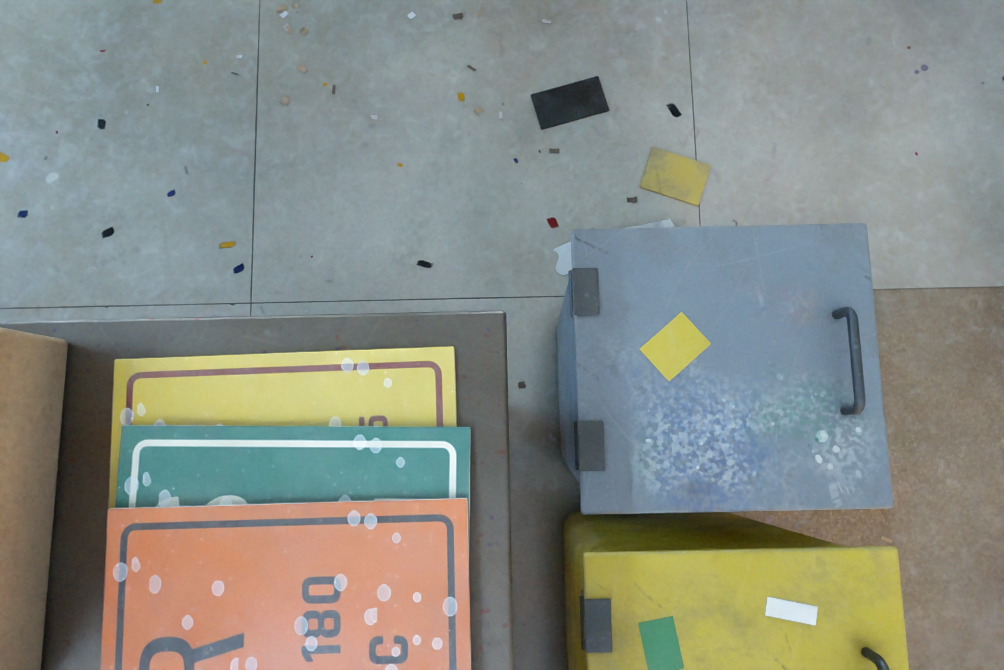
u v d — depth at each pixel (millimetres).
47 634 383
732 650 633
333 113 1185
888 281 1138
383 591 371
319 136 1180
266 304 1141
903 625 635
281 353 399
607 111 1182
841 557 644
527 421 1112
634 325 675
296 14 1211
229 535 375
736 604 639
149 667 366
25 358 367
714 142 1173
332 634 368
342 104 1188
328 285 1144
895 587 640
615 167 1169
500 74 1193
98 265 1152
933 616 1066
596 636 634
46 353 384
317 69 1197
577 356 672
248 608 370
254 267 1149
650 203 1160
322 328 405
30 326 407
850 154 1169
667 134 1176
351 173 1171
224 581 372
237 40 1205
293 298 1142
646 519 937
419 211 1161
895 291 1136
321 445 386
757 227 688
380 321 406
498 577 386
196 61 1200
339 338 405
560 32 1203
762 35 1199
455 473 384
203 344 405
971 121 1175
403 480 383
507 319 1134
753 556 645
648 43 1199
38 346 377
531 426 1110
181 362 398
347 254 1151
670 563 644
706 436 660
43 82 1197
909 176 1163
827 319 674
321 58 1199
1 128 1186
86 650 382
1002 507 1088
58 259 1154
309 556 373
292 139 1180
